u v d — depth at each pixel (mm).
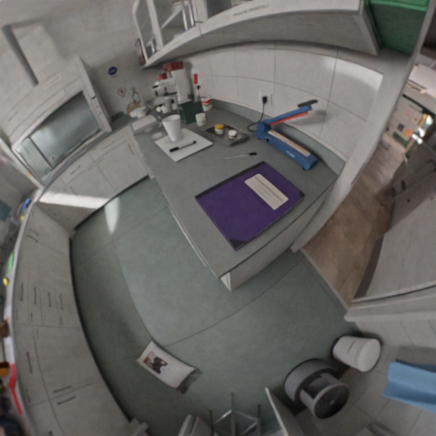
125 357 782
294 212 443
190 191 534
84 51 512
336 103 329
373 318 445
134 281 1238
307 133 565
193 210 489
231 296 1112
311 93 394
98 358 718
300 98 460
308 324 849
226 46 492
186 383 663
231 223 424
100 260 1379
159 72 1325
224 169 577
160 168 633
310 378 433
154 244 1437
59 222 1343
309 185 496
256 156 607
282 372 637
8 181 698
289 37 219
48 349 319
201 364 782
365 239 1121
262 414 387
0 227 507
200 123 808
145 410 421
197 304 1100
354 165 413
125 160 1540
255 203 451
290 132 638
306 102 347
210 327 979
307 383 413
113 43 642
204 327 983
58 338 480
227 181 511
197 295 1143
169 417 400
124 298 1142
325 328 778
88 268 1327
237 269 456
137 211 1692
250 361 760
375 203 1335
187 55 777
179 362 769
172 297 1145
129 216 1667
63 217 1356
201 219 468
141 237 1495
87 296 1131
